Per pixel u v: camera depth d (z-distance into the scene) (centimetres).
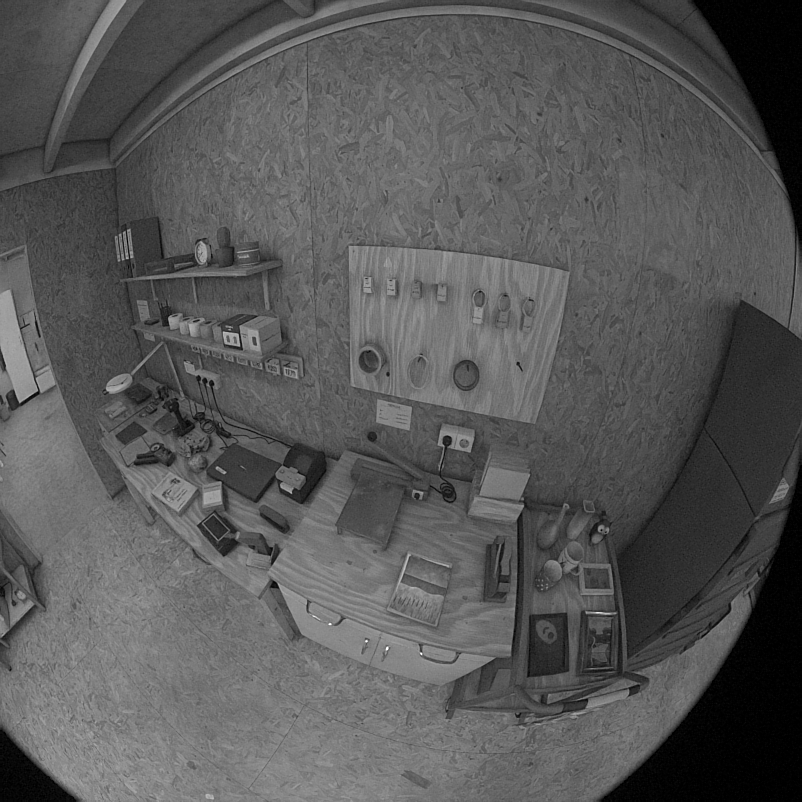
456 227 75.3
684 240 33.1
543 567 59.1
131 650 76.6
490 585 60.0
